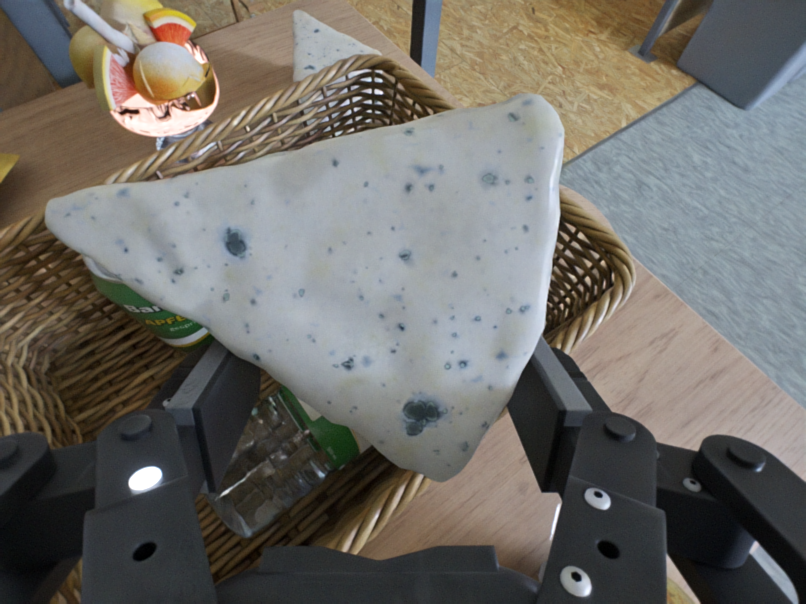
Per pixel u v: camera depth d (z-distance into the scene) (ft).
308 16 1.379
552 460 0.294
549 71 5.339
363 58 1.086
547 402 0.296
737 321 3.851
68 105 1.500
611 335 1.146
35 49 1.626
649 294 1.203
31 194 1.324
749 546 0.239
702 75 5.223
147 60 1.112
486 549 0.192
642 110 5.053
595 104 5.086
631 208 4.402
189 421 0.275
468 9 5.892
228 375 0.321
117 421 0.253
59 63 1.701
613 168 4.641
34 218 0.850
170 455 0.230
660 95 5.175
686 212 4.390
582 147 4.772
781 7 4.314
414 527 0.936
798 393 3.566
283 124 1.073
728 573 0.243
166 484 0.194
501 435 1.026
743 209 4.420
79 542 0.240
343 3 1.795
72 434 0.966
